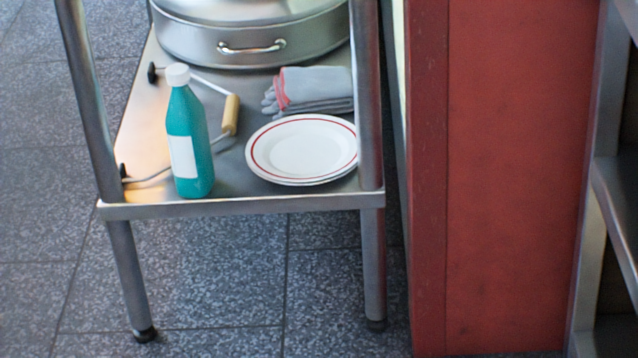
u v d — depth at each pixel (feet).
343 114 5.620
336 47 6.248
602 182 4.201
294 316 5.756
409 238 5.178
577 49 4.325
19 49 8.672
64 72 8.279
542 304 5.201
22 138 7.495
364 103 4.727
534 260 5.025
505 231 4.917
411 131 4.572
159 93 5.942
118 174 5.038
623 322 4.987
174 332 5.712
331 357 5.475
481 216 4.863
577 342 4.899
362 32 4.507
